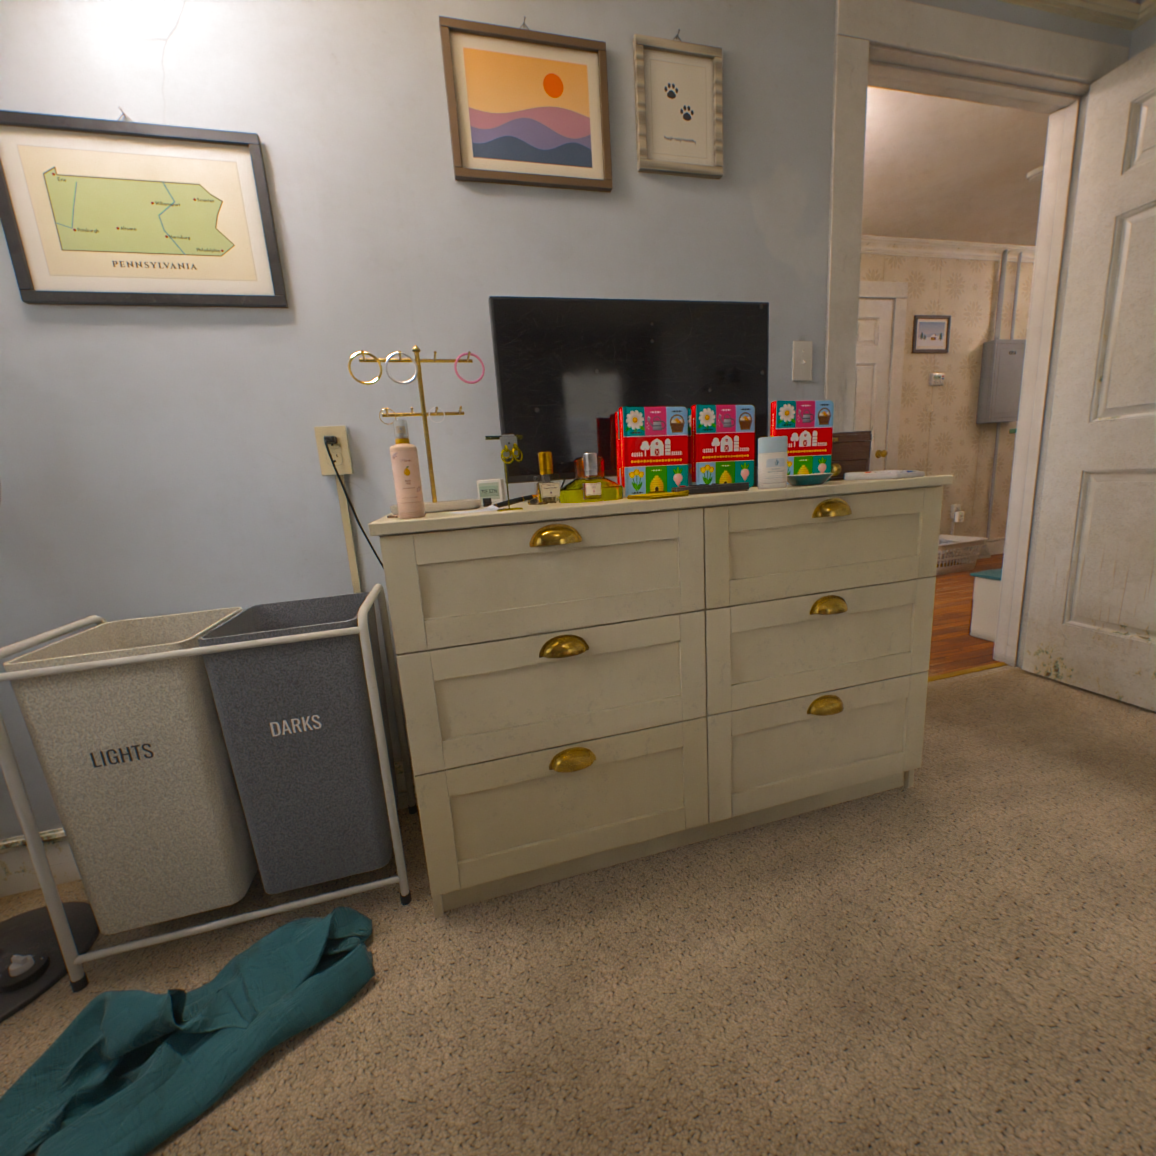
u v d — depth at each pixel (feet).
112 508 3.686
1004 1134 2.134
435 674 3.053
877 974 2.834
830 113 4.600
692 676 3.542
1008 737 5.083
